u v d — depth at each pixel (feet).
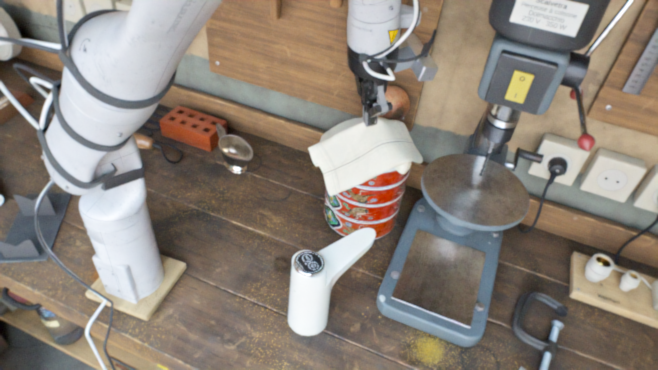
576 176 3.070
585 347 2.673
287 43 3.237
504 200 2.377
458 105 3.090
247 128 3.856
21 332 5.414
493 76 1.848
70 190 2.004
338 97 3.348
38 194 3.179
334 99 3.372
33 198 3.149
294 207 3.307
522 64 1.774
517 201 2.379
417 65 2.301
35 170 3.369
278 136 3.776
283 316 2.667
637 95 2.567
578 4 1.587
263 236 3.091
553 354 2.557
